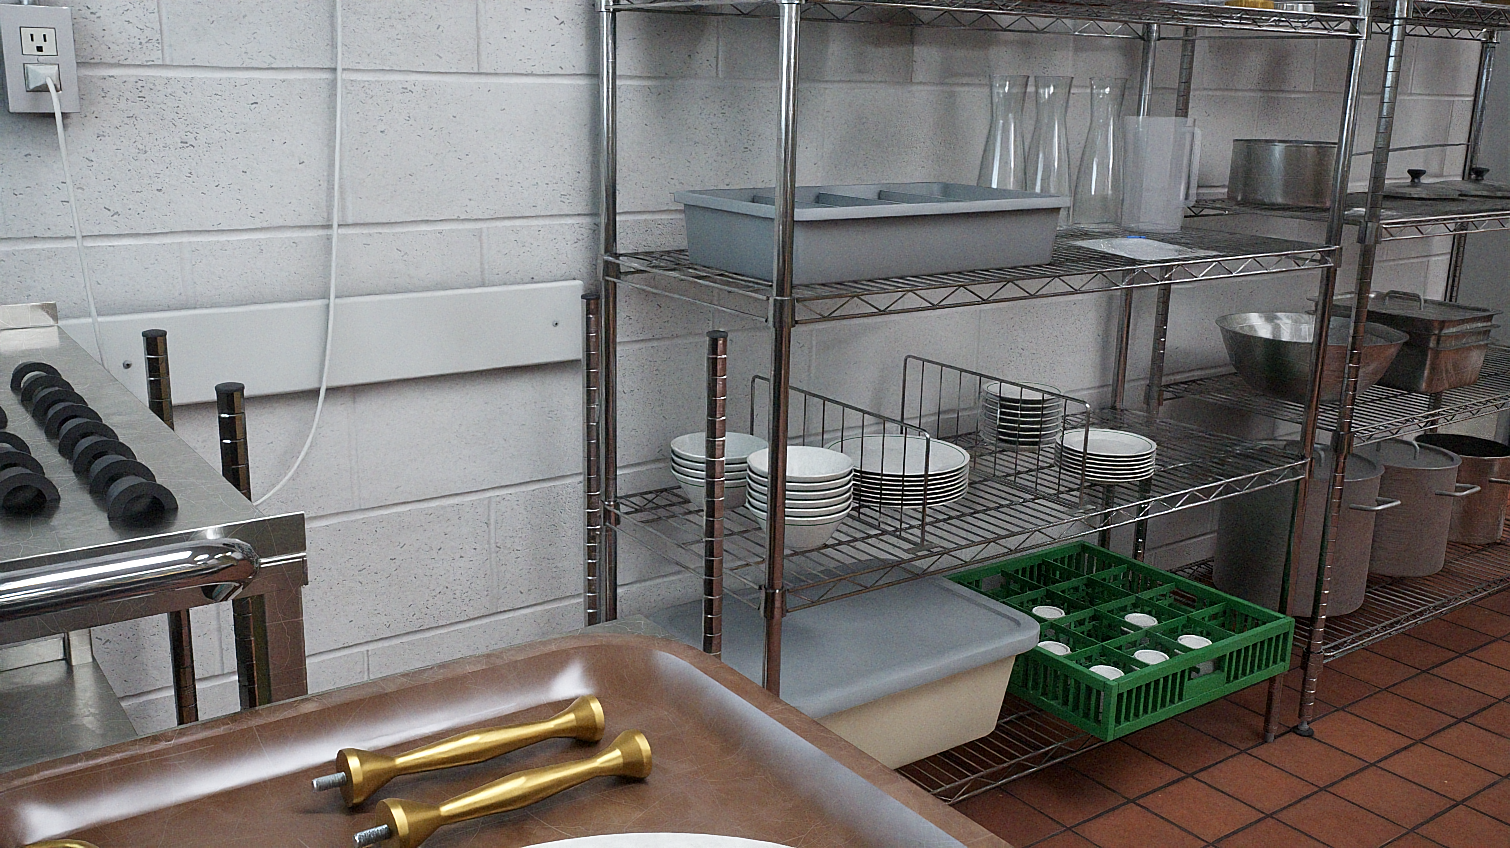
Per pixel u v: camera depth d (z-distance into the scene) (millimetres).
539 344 1972
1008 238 1925
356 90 1760
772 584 1723
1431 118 3303
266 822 545
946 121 2375
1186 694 2255
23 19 1483
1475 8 2397
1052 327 2653
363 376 1825
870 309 2364
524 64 1889
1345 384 2413
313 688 1902
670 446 2175
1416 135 3280
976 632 2106
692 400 2181
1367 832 2243
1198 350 2949
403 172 1820
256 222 1721
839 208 1713
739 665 1968
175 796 559
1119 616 2512
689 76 2049
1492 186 3029
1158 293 2721
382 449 1887
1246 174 2619
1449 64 3299
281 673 814
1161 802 2321
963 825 522
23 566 714
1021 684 2293
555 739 618
